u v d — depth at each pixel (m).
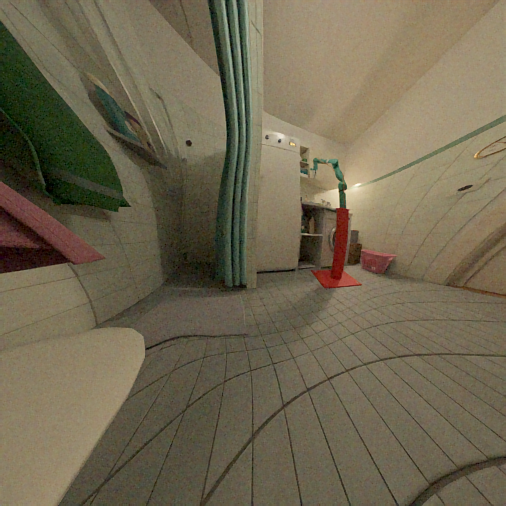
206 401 0.371
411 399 0.443
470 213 1.295
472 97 1.433
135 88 1.091
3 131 0.503
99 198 0.562
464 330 0.778
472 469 0.393
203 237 1.868
